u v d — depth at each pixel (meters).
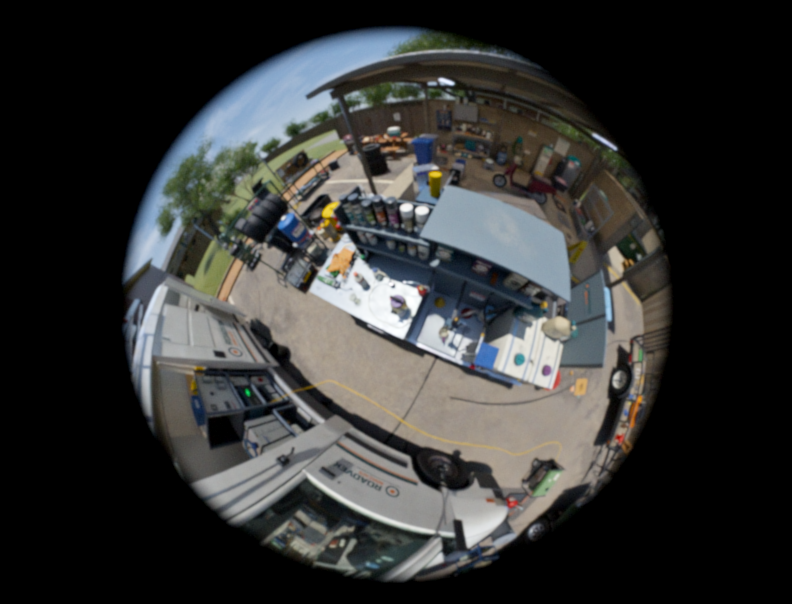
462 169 2.779
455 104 1.881
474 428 1.557
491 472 1.199
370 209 0.796
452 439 1.562
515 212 0.605
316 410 1.484
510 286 0.777
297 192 3.820
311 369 2.203
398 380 1.964
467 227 0.614
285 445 0.690
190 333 0.735
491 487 0.732
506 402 1.580
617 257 1.473
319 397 2.039
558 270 0.474
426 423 1.710
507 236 0.569
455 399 1.753
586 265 1.794
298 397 1.516
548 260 0.498
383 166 3.405
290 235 2.106
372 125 3.565
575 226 2.104
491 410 1.594
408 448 1.614
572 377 1.358
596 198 1.105
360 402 1.938
